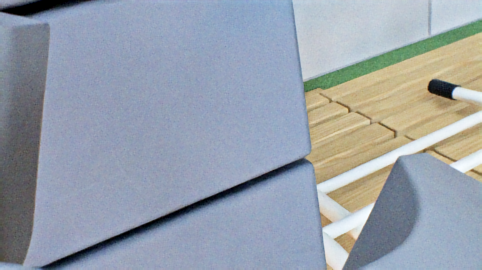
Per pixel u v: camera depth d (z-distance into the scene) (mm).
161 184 205
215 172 216
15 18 80
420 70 840
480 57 854
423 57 901
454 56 873
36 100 91
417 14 955
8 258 92
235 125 211
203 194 217
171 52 184
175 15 180
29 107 86
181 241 222
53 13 161
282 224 248
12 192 85
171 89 190
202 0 182
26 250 111
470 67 814
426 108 702
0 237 83
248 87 207
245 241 240
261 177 238
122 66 178
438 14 982
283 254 257
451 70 831
